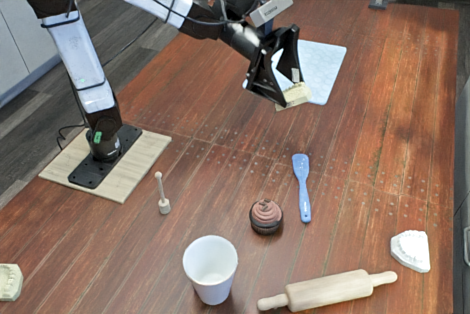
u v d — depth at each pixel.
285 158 0.898
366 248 0.732
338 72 1.136
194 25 0.716
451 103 1.025
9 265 0.701
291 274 0.698
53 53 2.367
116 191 0.827
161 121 0.998
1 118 2.140
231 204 0.808
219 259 0.666
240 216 0.787
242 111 1.021
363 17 1.363
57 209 0.809
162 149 0.915
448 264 0.708
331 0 1.460
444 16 1.351
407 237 0.726
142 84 1.112
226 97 1.064
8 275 0.692
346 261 0.714
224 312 0.653
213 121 0.995
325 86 1.083
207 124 0.987
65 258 0.730
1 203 1.734
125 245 0.746
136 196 0.828
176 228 0.770
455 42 1.233
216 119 1.000
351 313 0.649
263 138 0.947
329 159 0.894
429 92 1.060
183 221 0.781
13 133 2.053
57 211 0.805
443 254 0.722
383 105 1.026
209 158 0.903
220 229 0.766
